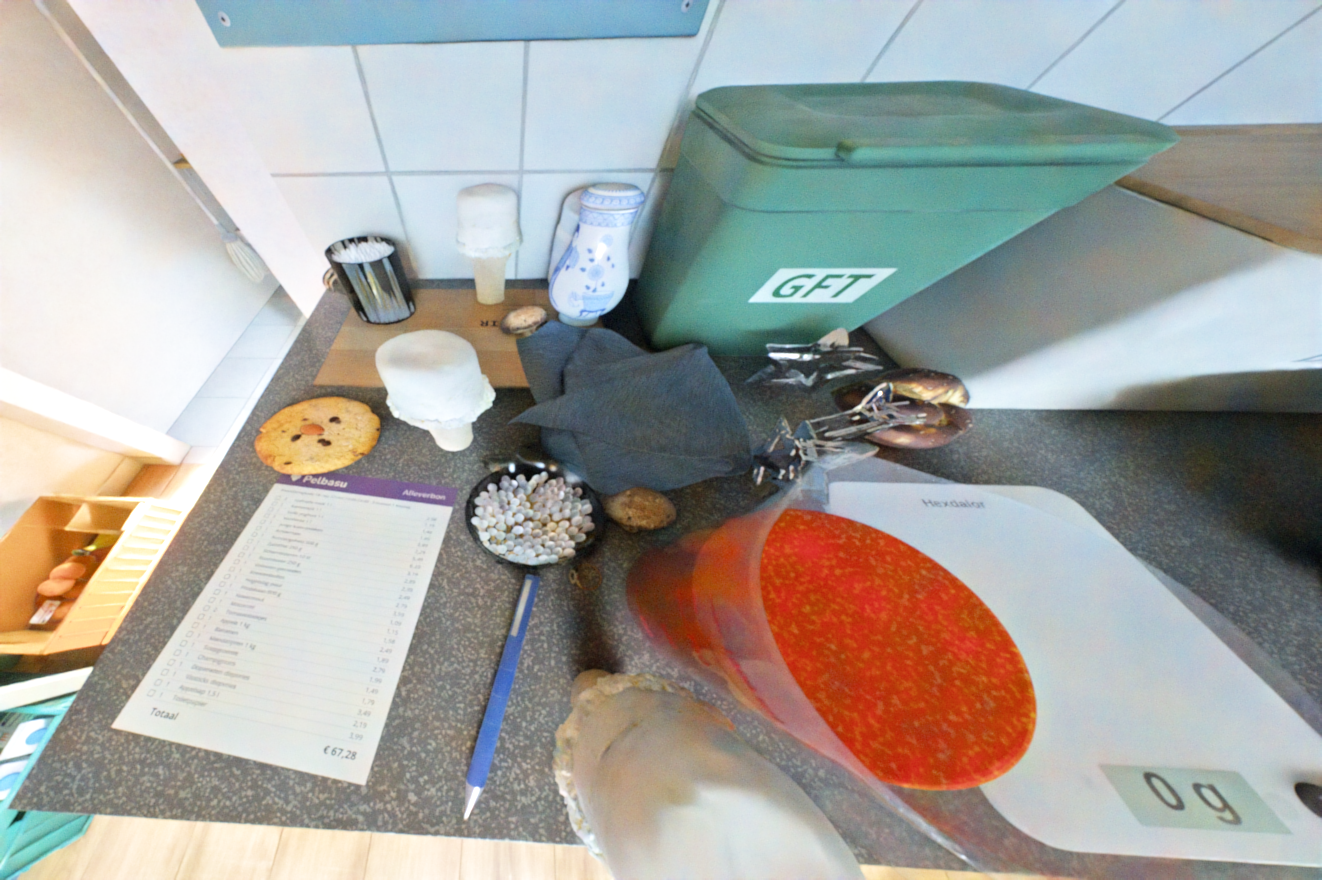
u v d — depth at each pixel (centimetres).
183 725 18.2
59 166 103.2
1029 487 23.4
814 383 29.0
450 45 24.5
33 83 97.1
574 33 23.4
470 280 43.8
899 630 12.1
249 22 23.4
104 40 25.2
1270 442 27.1
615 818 8.3
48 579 97.1
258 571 22.8
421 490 26.1
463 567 22.7
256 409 31.4
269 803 16.4
